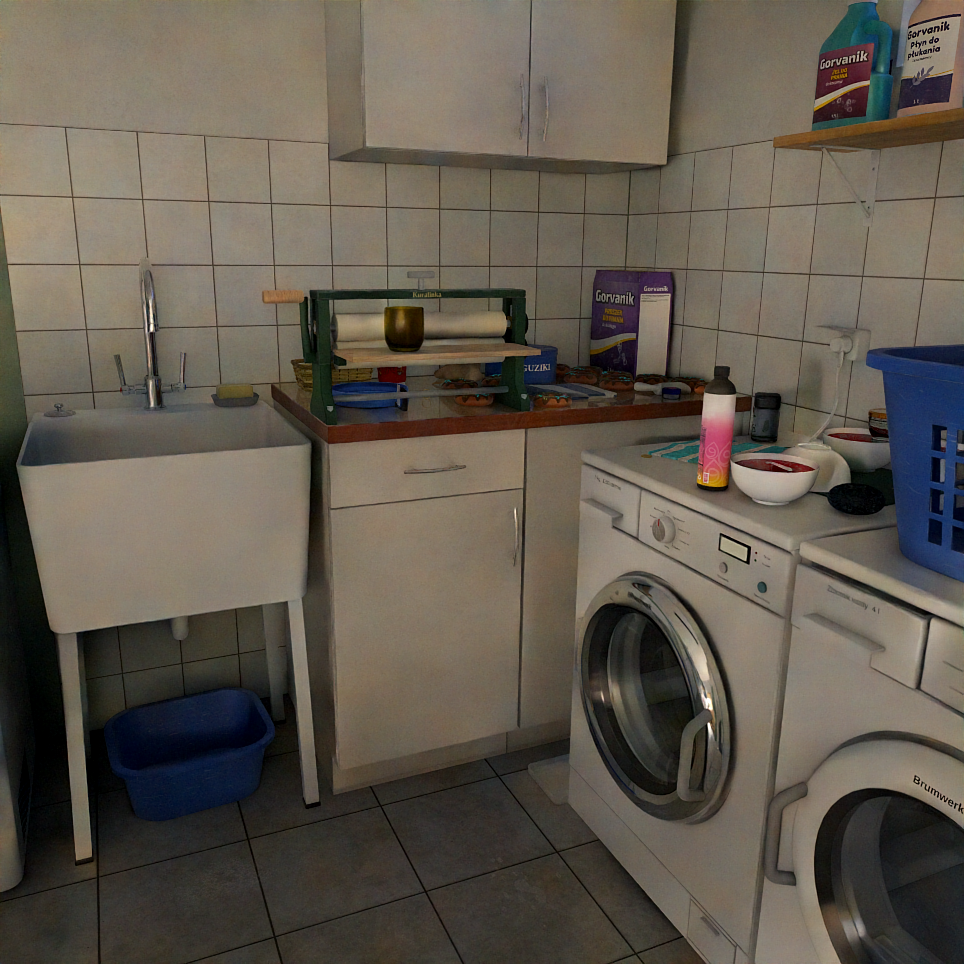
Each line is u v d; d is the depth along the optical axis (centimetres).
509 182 239.0
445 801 201.1
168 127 201.8
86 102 194.0
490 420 186.9
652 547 157.9
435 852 184.1
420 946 159.2
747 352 215.0
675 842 159.2
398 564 188.5
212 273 213.4
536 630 207.7
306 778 195.9
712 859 149.2
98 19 191.2
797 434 194.7
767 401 183.7
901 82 153.3
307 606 210.6
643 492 157.4
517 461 194.4
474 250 239.6
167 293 210.3
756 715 135.1
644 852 169.8
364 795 203.0
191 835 188.5
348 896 171.3
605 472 170.0
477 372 224.4
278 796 202.2
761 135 203.6
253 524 174.2
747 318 213.8
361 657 190.3
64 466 156.5
